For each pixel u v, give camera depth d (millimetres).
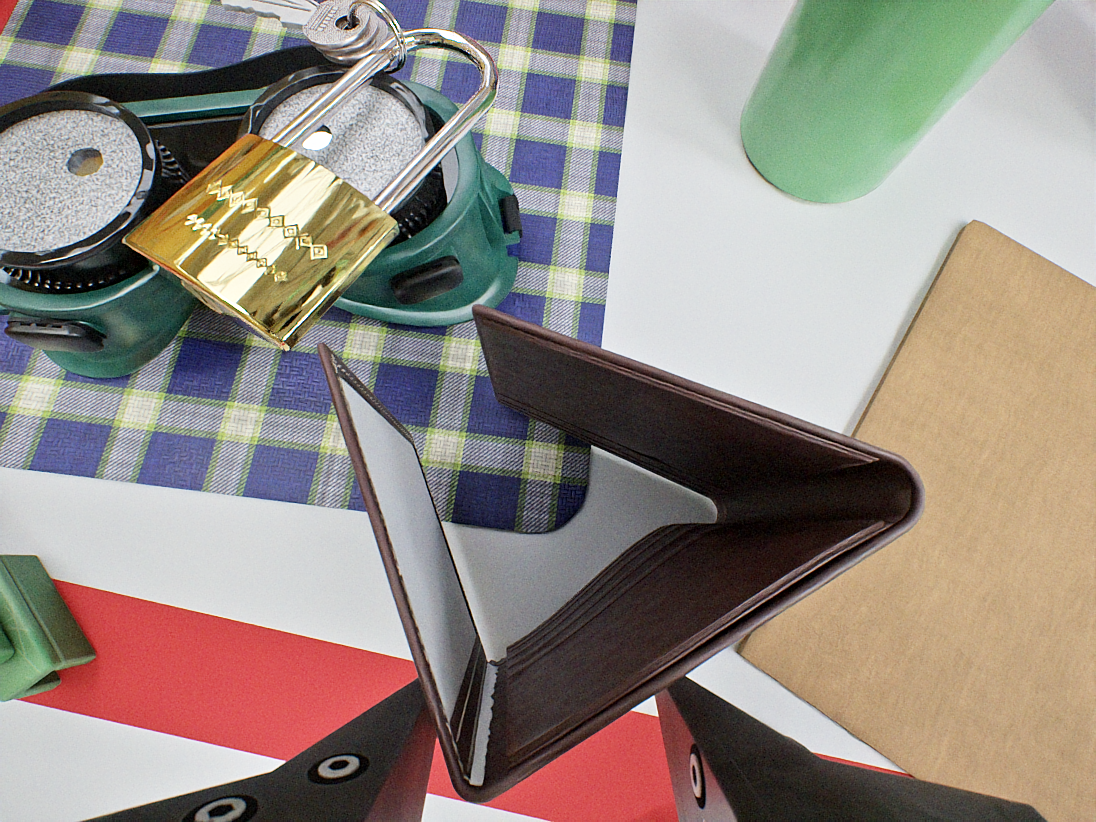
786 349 235
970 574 210
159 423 207
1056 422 229
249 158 148
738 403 110
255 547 200
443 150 162
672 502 214
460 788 90
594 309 232
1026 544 214
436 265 184
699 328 235
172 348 215
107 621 190
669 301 238
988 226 254
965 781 190
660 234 246
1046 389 233
